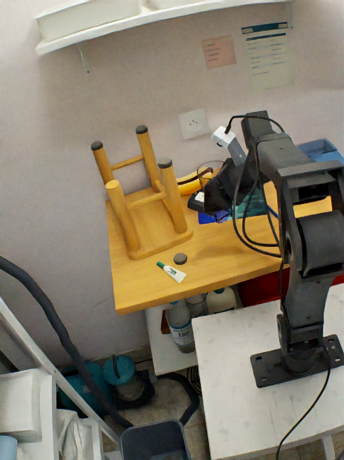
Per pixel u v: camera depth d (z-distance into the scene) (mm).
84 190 1228
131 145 1159
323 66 1077
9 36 888
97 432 1115
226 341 807
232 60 1036
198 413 1550
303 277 474
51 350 1713
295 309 578
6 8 833
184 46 994
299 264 439
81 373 1311
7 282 1415
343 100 1161
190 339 1244
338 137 1251
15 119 1041
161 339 1366
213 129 1168
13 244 1311
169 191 944
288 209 438
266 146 600
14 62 938
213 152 1219
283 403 668
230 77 1070
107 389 1566
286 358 692
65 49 945
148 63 1010
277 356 739
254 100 1126
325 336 742
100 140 1132
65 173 1179
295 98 1138
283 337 649
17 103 1013
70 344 1259
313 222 438
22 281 1132
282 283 1216
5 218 1240
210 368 767
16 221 1255
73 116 1070
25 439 765
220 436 650
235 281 918
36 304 1511
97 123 1097
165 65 1021
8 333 1598
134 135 1140
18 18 861
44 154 1127
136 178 1233
